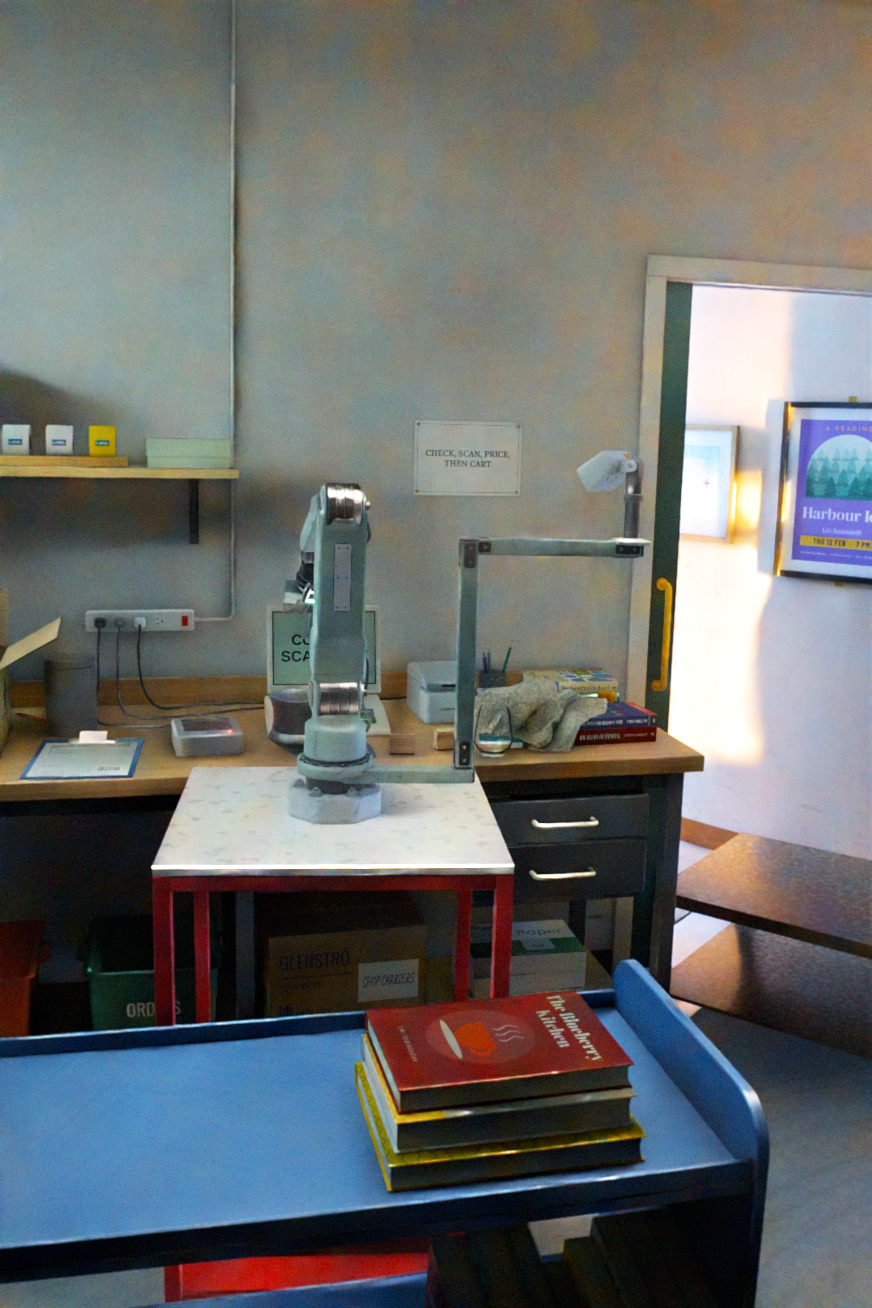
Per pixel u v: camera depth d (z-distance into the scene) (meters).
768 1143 1.119
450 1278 1.203
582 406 3.292
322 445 3.154
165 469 2.829
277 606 2.962
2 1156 1.135
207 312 3.031
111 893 3.236
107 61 2.876
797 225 3.338
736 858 3.410
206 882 1.899
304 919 2.951
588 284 3.236
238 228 3.012
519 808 2.710
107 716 2.998
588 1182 1.087
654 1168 1.144
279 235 3.037
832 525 4.296
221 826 2.087
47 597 3.065
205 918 2.482
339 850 1.982
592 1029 1.233
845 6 3.259
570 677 3.164
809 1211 2.523
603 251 3.229
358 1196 1.092
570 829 2.748
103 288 2.966
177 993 2.785
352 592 2.069
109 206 2.935
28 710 3.039
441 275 3.145
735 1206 1.162
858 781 4.367
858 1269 2.340
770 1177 2.643
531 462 3.287
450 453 3.230
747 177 3.282
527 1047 1.194
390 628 3.280
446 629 3.316
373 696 3.071
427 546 3.263
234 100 2.949
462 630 2.107
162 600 3.131
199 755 2.645
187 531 3.115
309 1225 1.031
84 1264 0.992
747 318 4.431
